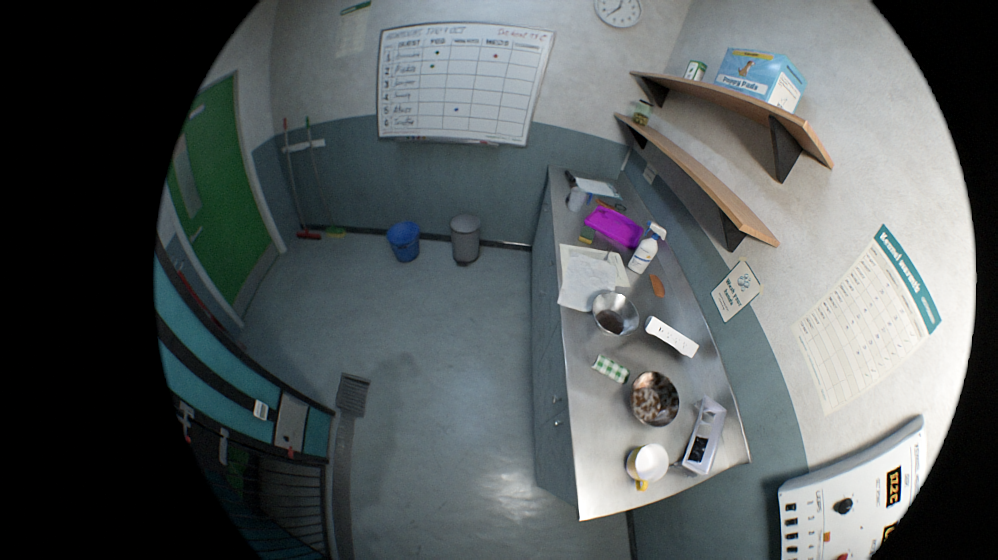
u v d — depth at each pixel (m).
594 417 0.600
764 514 0.309
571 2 0.780
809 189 0.421
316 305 1.243
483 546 0.692
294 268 1.313
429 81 1.050
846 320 0.303
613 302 0.866
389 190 1.603
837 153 0.295
